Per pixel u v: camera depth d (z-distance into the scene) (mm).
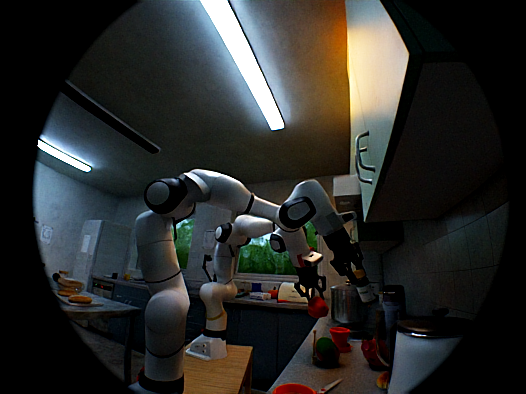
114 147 2435
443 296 805
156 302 484
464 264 643
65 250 3167
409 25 238
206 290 1039
